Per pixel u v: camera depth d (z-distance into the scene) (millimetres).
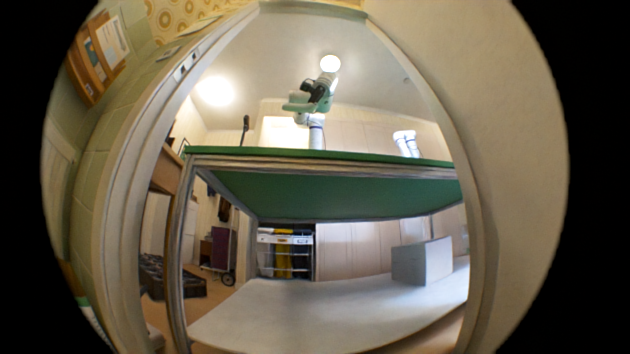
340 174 441
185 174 385
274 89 2278
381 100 2378
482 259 203
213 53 493
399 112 2571
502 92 141
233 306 516
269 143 2930
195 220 2282
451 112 384
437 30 289
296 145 2960
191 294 815
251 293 748
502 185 172
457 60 261
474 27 138
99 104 211
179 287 262
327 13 903
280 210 1052
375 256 1598
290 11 892
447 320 353
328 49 1681
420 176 462
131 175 218
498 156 187
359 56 1729
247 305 561
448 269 628
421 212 1396
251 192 711
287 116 2338
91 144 185
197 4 552
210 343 206
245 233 1603
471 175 305
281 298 721
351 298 692
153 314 344
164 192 511
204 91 2170
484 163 234
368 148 2223
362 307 546
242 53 1686
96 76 130
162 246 1405
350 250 1619
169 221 470
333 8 857
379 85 2115
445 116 406
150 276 583
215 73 1904
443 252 681
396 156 448
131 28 205
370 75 1978
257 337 304
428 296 456
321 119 1411
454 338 184
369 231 1724
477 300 152
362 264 1553
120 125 221
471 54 199
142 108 233
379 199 814
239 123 2953
